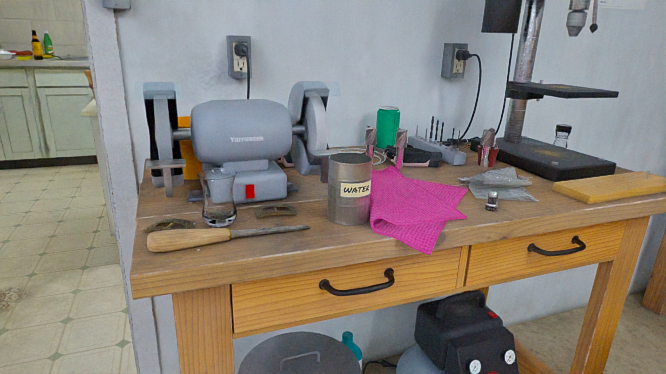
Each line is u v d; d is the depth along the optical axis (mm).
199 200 821
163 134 714
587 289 1979
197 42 1061
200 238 635
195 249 636
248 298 711
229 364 744
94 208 2929
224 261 605
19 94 3458
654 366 1649
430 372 1275
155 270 576
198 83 1092
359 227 729
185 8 1028
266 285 715
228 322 716
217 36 1073
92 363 1565
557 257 963
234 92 1131
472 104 1416
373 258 695
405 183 945
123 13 986
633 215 907
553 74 1498
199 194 836
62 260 2256
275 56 1139
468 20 1311
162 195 842
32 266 2189
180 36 1043
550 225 822
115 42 989
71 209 2899
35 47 3404
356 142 1308
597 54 1541
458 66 1294
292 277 728
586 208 851
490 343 1213
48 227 2625
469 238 757
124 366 1557
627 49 1586
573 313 1961
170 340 1298
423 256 819
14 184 3324
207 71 1091
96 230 2608
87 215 2814
